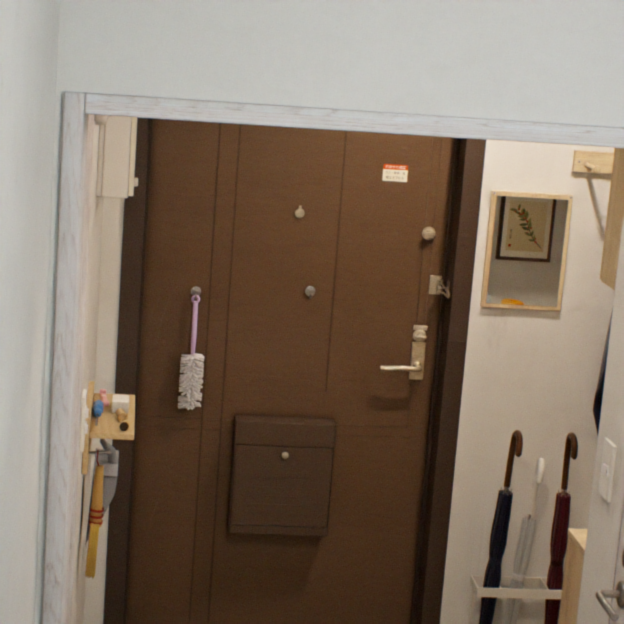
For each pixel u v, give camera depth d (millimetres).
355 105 1666
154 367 4842
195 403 4839
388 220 4817
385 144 4766
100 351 4707
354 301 4860
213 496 4948
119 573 4853
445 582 4972
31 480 1544
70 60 1627
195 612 5024
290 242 4801
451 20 1657
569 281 4803
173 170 4720
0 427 1113
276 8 1637
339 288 4846
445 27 1658
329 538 5015
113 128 3600
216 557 4992
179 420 4885
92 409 3735
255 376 4879
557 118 1690
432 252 4851
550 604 4898
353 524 5013
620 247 3284
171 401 4870
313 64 1652
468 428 4871
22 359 1315
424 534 5007
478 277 4773
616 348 3276
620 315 3261
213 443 4912
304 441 4864
